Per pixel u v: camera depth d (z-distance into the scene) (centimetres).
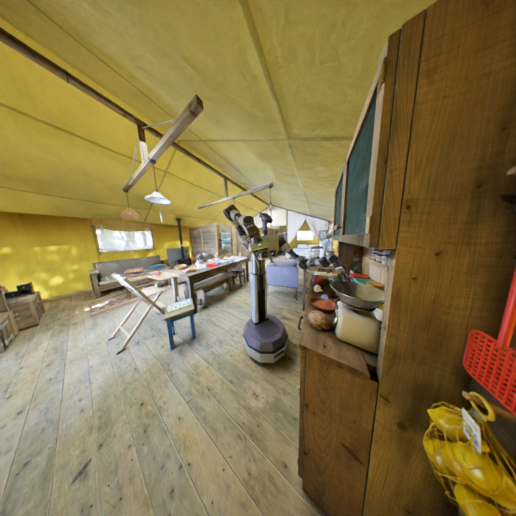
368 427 38.4
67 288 278.5
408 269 29.3
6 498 57.4
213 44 63.9
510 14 19.6
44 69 121.9
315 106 79.6
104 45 85.7
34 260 245.3
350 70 57.8
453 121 23.6
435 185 25.7
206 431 75.6
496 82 20.9
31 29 97.2
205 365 115.4
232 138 151.9
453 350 27.1
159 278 175.7
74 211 269.8
